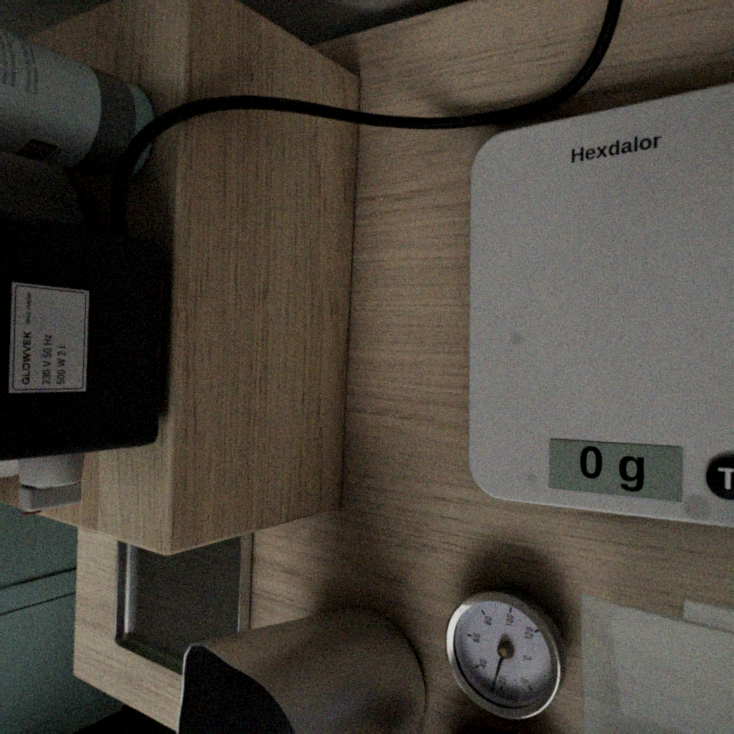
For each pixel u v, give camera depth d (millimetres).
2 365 237
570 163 318
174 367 304
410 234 389
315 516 430
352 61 413
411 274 389
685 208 290
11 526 1458
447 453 376
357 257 411
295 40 357
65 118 273
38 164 325
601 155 310
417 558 387
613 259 307
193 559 493
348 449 415
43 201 311
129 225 321
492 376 341
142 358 286
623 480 304
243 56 327
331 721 315
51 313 250
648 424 298
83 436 265
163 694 516
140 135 285
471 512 368
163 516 307
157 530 309
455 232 373
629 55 320
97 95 283
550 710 343
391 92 397
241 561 452
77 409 262
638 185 301
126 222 322
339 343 406
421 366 385
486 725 360
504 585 357
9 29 473
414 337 388
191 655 342
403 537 393
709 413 285
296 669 326
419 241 386
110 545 554
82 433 264
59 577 1550
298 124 363
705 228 285
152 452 311
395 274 395
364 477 408
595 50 310
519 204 333
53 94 267
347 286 409
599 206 310
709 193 284
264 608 456
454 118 362
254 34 332
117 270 273
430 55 382
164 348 306
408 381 390
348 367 415
